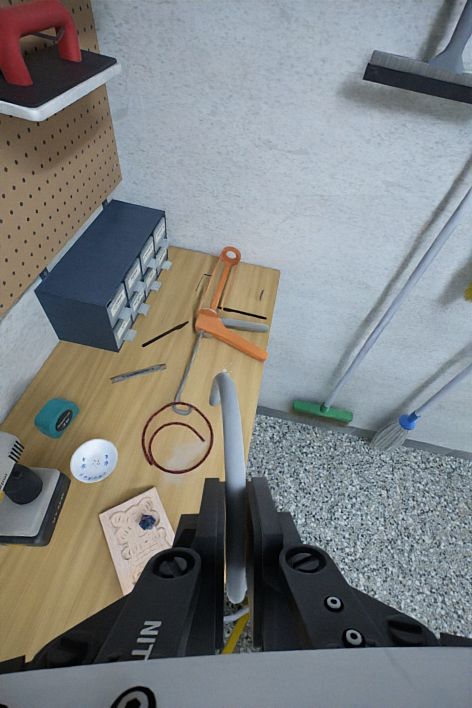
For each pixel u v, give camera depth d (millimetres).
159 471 591
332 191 782
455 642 62
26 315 606
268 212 850
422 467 1672
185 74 655
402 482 1609
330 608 60
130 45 636
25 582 476
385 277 945
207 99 681
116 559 481
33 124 500
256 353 752
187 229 930
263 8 568
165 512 526
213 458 619
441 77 554
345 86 628
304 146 718
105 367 699
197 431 645
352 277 964
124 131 755
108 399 658
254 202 835
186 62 640
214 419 665
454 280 915
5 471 381
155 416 651
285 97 656
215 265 944
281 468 1565
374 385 1362
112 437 614
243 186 808
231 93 666
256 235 909
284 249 929
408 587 1351
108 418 635
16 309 578
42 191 547
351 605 61
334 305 1060
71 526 523
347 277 967
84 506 541
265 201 829
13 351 594
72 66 456
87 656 56
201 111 699
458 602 1347
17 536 468
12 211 495
